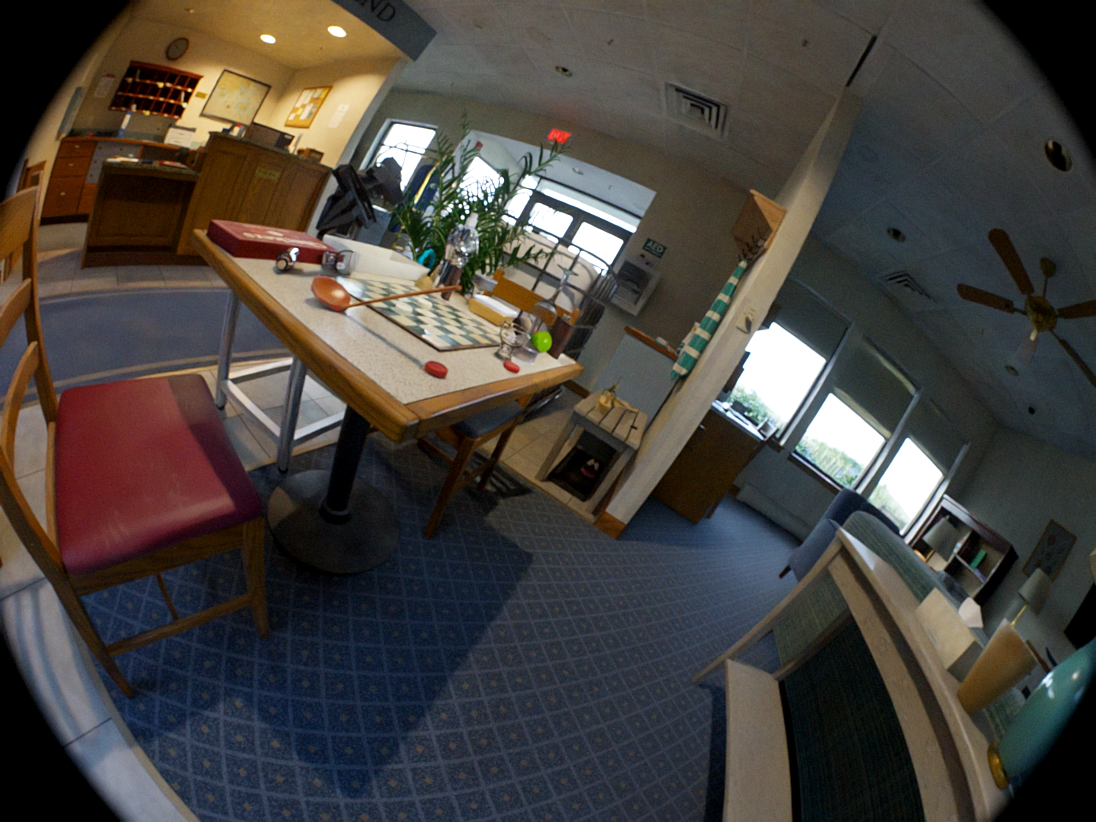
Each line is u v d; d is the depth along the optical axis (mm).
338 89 2245
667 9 1064
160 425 366
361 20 1354
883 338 2740
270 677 488
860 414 3029
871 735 468
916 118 722
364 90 2161
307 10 1073
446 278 1046
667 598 1499
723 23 990
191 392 469
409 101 3788
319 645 638
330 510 938
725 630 1440
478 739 628
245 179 1733
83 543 143
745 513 3191
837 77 892
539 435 2438
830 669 836
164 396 408
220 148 1352
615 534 1750
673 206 3198
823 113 1233
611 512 1747
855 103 940
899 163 1113
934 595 460
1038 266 580
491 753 605
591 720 800
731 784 525
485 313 959
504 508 1552
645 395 2434
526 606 1117
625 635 1184
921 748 192
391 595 893
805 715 786
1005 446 1984
